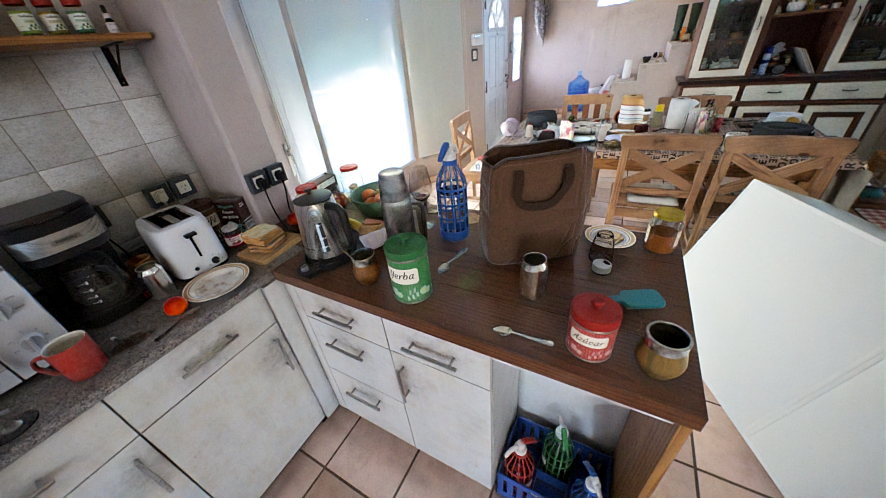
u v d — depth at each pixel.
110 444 0.777
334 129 2.631
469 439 1.034
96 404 0.740
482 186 0.872
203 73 1.046
